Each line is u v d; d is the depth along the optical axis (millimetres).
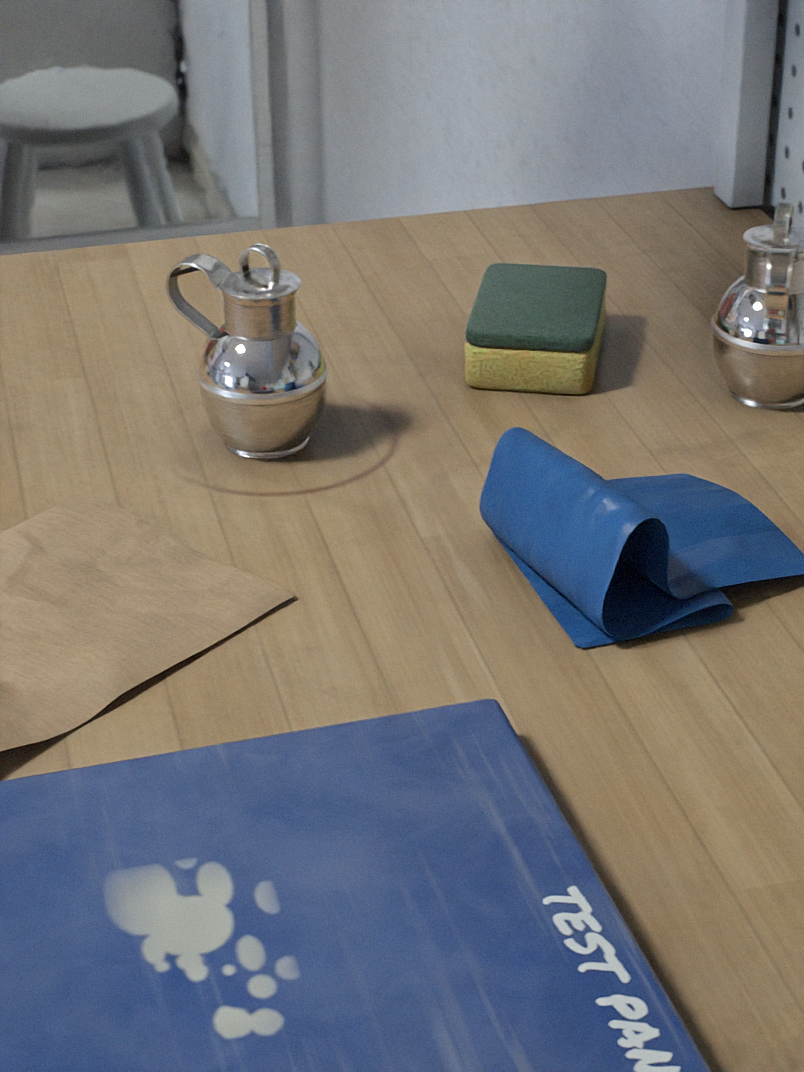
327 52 2570
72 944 638
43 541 887
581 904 651
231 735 770
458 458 965
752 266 983
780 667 806
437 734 735
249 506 926
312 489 940
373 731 737
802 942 665
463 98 1954
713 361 1057
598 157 1583
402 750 726
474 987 619
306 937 639
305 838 683
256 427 948
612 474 950
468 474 951
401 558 884
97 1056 595
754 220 1233
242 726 775
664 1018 606
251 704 788
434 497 932
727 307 993
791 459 961
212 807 698
